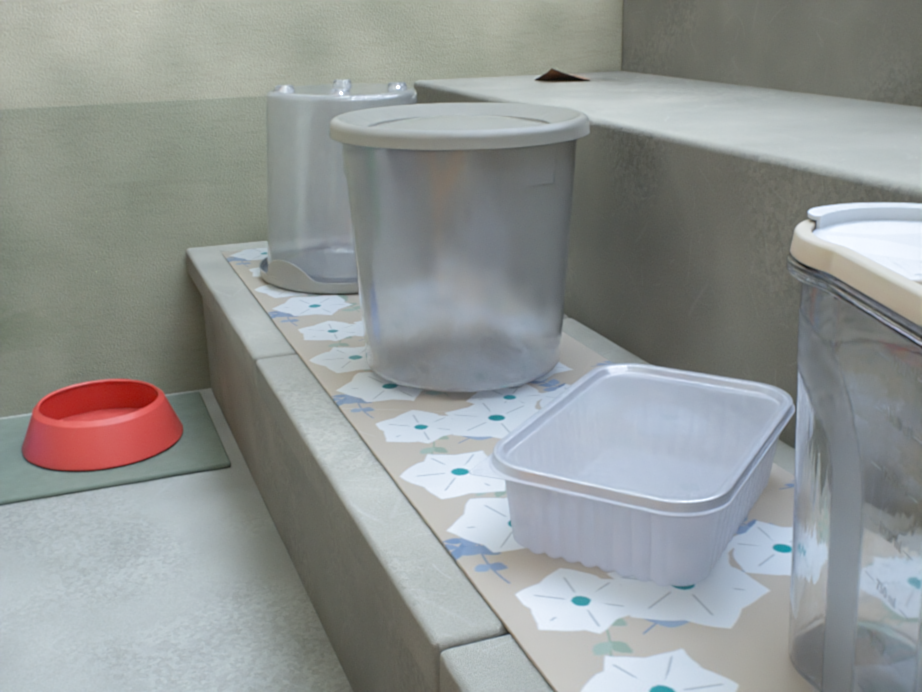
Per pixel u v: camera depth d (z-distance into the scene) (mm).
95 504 990
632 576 515
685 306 763
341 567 700
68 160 1147
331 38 1210
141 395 1171
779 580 509
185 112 1176
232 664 749
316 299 992
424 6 1238
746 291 692
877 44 933
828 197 606
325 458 658
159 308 1229
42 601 831
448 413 718
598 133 850
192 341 1255
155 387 1136
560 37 1311
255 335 898
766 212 661
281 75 1202
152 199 1191
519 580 513
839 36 976
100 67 1131
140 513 971
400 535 563
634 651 456
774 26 1060
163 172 1186
